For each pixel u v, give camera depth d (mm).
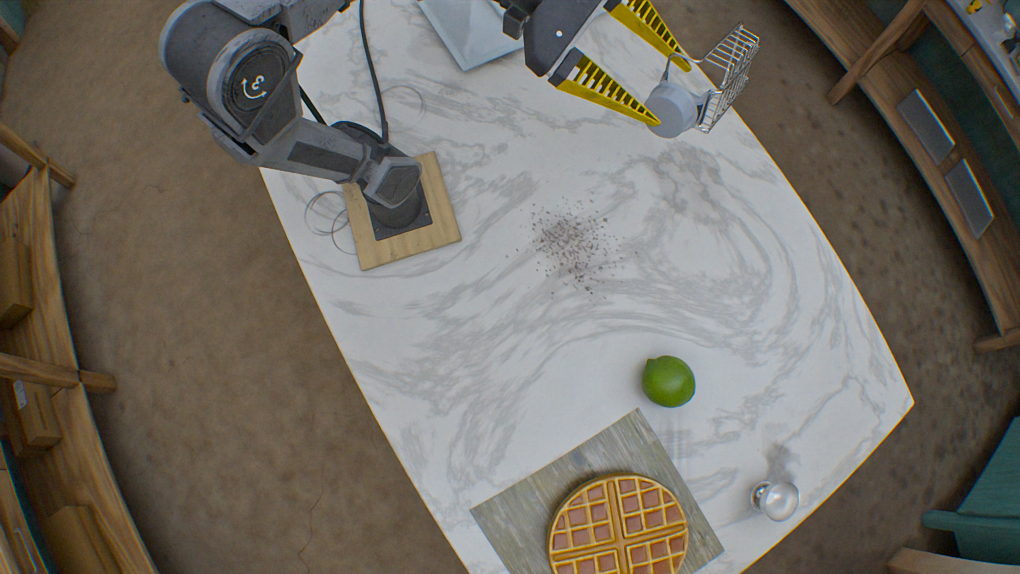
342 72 744
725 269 662
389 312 643
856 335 637
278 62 269
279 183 691
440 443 600
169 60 255
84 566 949
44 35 1954
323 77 742
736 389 618
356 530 1347
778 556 1316
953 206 1430
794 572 1296
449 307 645
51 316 1282
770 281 658
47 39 1939
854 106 1779
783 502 551
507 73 742
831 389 616
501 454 597
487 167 698
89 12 1965
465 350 631
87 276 1544
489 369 625
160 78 1788
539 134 713
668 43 501
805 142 1716
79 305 1512
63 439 1170
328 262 660
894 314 1535
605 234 674
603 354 631
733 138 719
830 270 664
